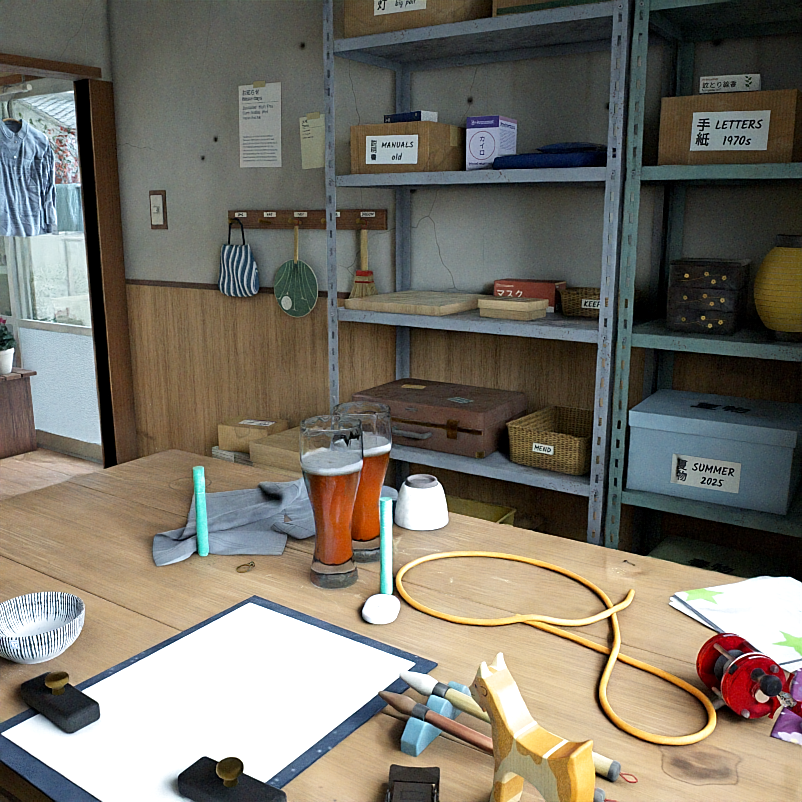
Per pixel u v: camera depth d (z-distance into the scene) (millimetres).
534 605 984
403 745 712
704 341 1869
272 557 1123
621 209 1938
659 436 1999
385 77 2673
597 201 2359
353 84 2747
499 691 617
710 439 1935
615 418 2022
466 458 2327
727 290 1892
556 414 2488
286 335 3124
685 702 784
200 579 1055
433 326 2271
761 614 947
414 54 2477
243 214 3112
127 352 3654
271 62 2923
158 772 680
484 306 2251
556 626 933
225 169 3143
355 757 707
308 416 3139
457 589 1027
